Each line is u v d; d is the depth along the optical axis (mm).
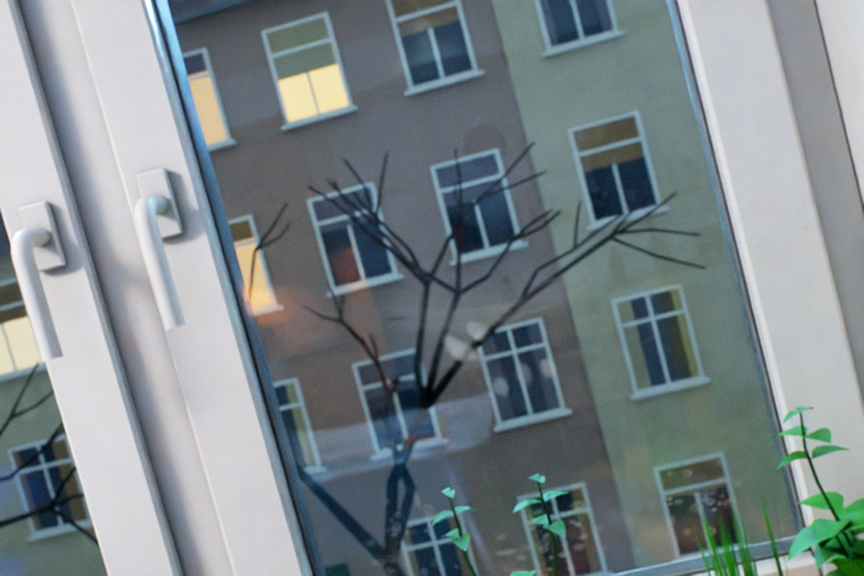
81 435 991
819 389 914
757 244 907
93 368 983
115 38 950
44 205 963
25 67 961
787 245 904
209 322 967
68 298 979
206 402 975
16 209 976
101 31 950
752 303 931
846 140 910
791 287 908
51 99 981
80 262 974
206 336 968
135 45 948
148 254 904
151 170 958
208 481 985
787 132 895
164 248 913
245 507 981
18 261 916
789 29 905
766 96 894
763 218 904
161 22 967
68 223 972
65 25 973
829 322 907
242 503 981
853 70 852
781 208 902
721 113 899
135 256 988
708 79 898
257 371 990
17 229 978
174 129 952
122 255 989
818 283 905
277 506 977
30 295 918
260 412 974
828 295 905
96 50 953
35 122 966
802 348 912
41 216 965
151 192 951
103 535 999
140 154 958
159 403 1000
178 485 1006
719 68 896
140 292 991
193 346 971
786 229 903
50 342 923
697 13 893
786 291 908
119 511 995
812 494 923
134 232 986
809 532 814
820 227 903
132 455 988
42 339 921
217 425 976
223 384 971
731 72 895
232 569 1008
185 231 961
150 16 949
